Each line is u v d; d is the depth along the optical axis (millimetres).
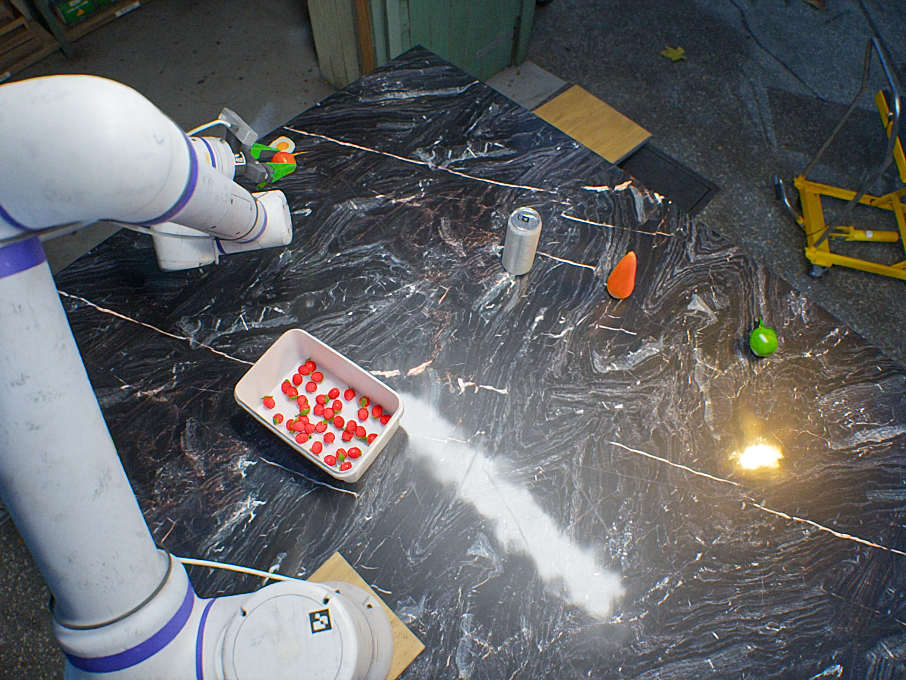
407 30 2130
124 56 2895
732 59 2941
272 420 1045
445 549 941
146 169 439
